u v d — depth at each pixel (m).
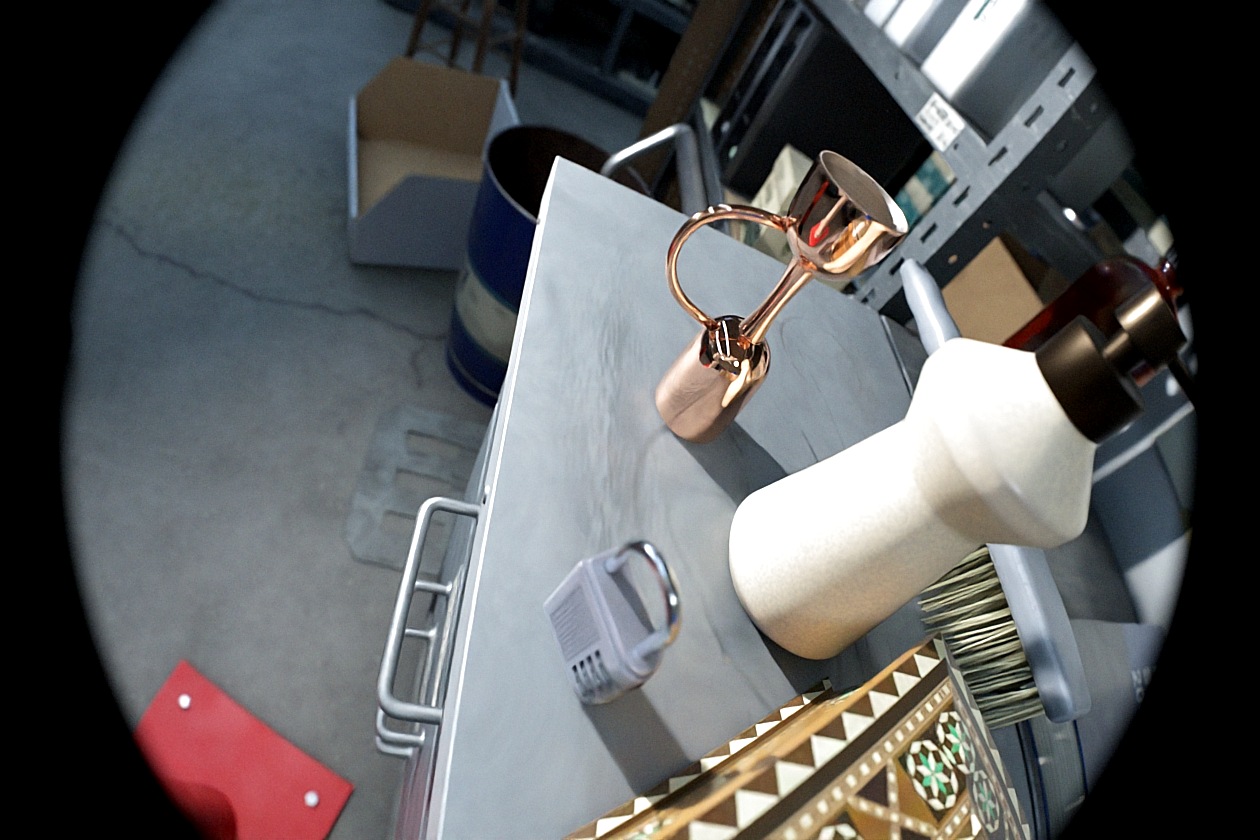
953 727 0.144
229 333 1.104
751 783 0.115
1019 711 0.212
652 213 0.359
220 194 1.283
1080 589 0.367
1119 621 0.378
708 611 0.209
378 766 0.829
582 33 2.822
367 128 1.633
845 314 0.412
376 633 0.942
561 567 0.191
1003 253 0.659
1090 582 0.383
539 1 2.445
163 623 0.777
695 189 0.565
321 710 0.834
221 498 0.929
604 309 0.280
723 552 0.229
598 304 0.280
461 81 1.621
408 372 1.271
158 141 1.269
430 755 0.307
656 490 0.230
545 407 0.227
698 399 0.234
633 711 0.175
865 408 0.348
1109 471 0.467
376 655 0.922
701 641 0.201
